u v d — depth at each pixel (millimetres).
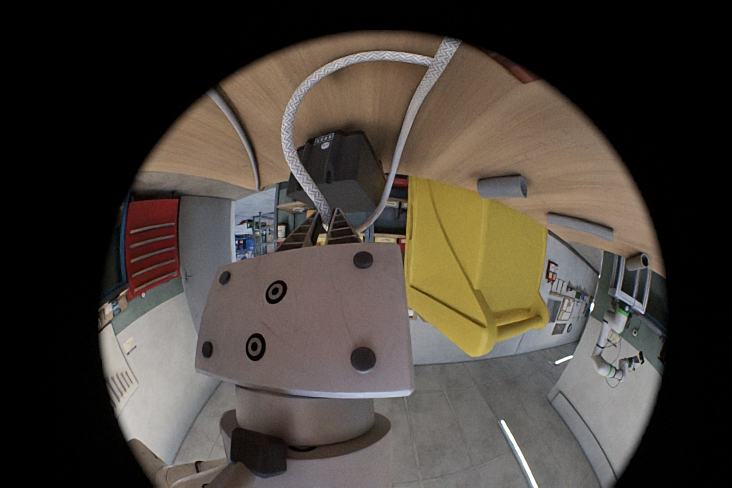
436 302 715
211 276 1328
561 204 104
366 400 53
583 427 675
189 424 737
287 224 1618
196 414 937
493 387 2080
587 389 854
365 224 149
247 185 150
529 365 2456
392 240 1445
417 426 1606
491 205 416
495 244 511
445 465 1125
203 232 1005
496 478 836
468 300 544
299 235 85
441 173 174
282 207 1194
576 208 84
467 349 545
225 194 1051
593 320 928
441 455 1240
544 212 163
